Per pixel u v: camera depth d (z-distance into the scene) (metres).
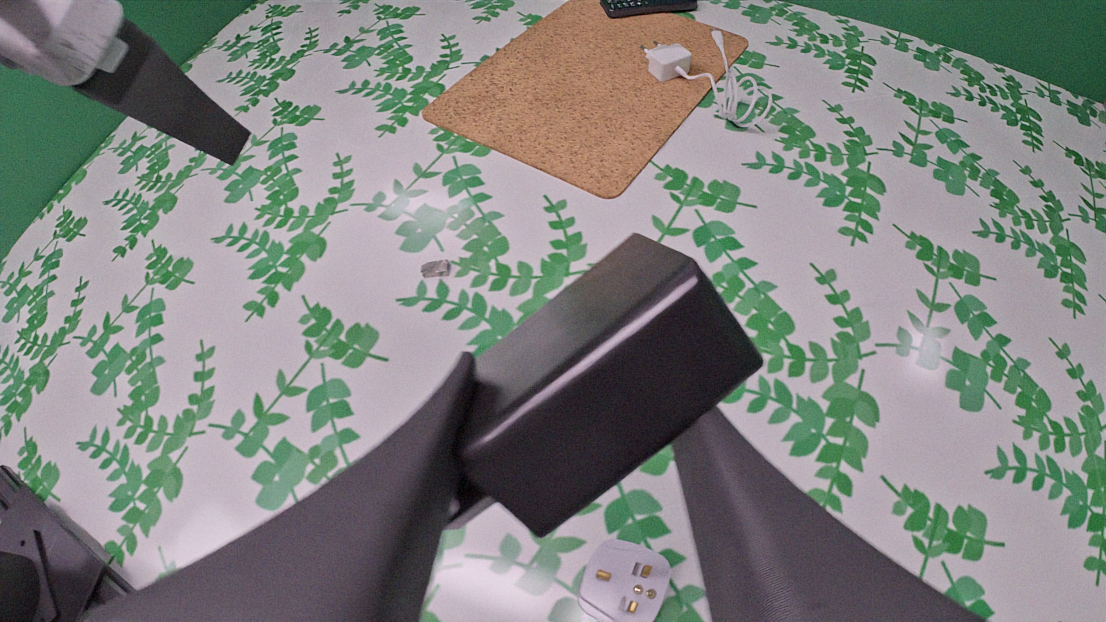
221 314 0.442
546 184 0.492
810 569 0.060
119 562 0.324
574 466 0.096
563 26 0.636
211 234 0.497
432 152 0.528
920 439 0.341
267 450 0.372
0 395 0.410
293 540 0.061
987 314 0.389
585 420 0.094
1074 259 0.411
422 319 0.424
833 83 0.558
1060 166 0.478
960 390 0.357
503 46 0.626
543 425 0.094
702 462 0.090
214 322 0.438
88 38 0.110
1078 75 0.534
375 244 0.469
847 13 0.637
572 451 0.095
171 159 0.576
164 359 0.421
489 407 0.102
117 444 0.378
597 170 0.492
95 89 0.128
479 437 0.095
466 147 0.528
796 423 0.358
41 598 0.270
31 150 0.524
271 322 0.433
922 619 0.051
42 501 0.348
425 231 0.473
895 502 0.320
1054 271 0.405
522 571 0.320
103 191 0.562
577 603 0.308
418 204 0.491
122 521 0.342
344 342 0.418
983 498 0.312
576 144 0.513
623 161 0.497
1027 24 0.522
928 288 0.407
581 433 0.095
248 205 0.514
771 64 0.580
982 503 0.310
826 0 0.635
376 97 0.591
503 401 0.099
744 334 0.096
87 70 0.113
